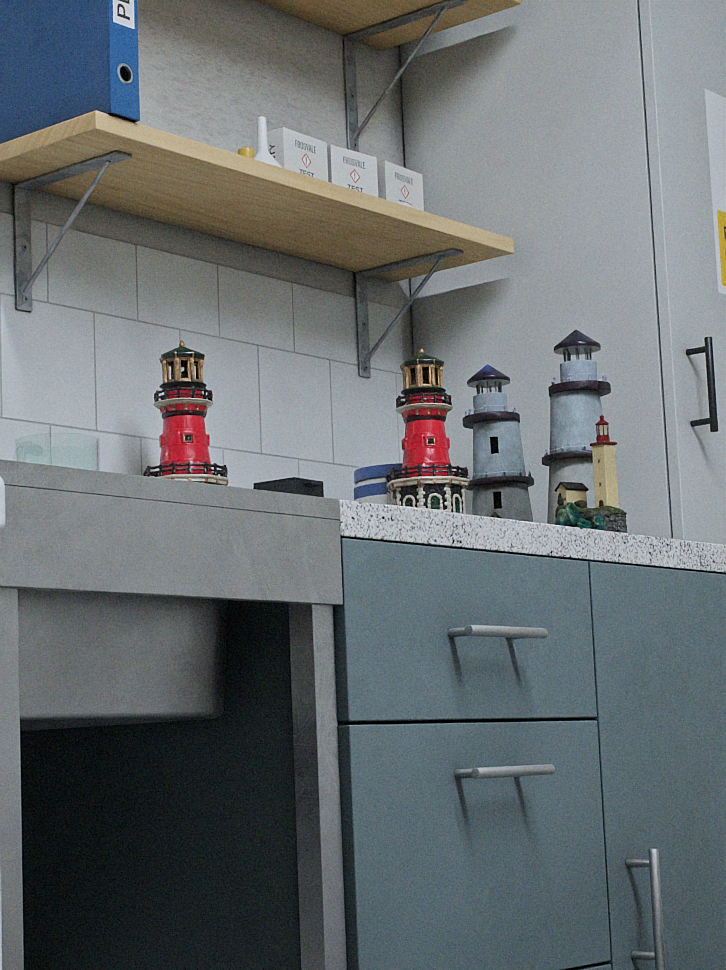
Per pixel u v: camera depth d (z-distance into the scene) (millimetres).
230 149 2671
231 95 2687
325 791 1792
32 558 1543
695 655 2318
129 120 2218
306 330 2743
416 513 1933
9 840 1503
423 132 2952
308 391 2730
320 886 1775
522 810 2010
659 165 2682
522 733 2027
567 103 2787
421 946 1857
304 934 1782
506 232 2837
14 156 2249
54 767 2067
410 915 1850
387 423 2859
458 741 1941
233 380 2613
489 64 2883
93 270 2438
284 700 1868
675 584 2302
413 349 2937
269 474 2646
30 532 1545
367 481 2551
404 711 1881
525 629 1986
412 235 2656
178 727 1955
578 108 2774
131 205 2461
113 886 1995
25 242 2351
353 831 1803
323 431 2745
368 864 1812
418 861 1869
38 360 2349
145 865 1969
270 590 1754
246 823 1886
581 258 2749
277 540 1769
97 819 2019
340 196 2483
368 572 1864
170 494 1671
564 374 2489
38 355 2350
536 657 2063
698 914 2252
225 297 2621
